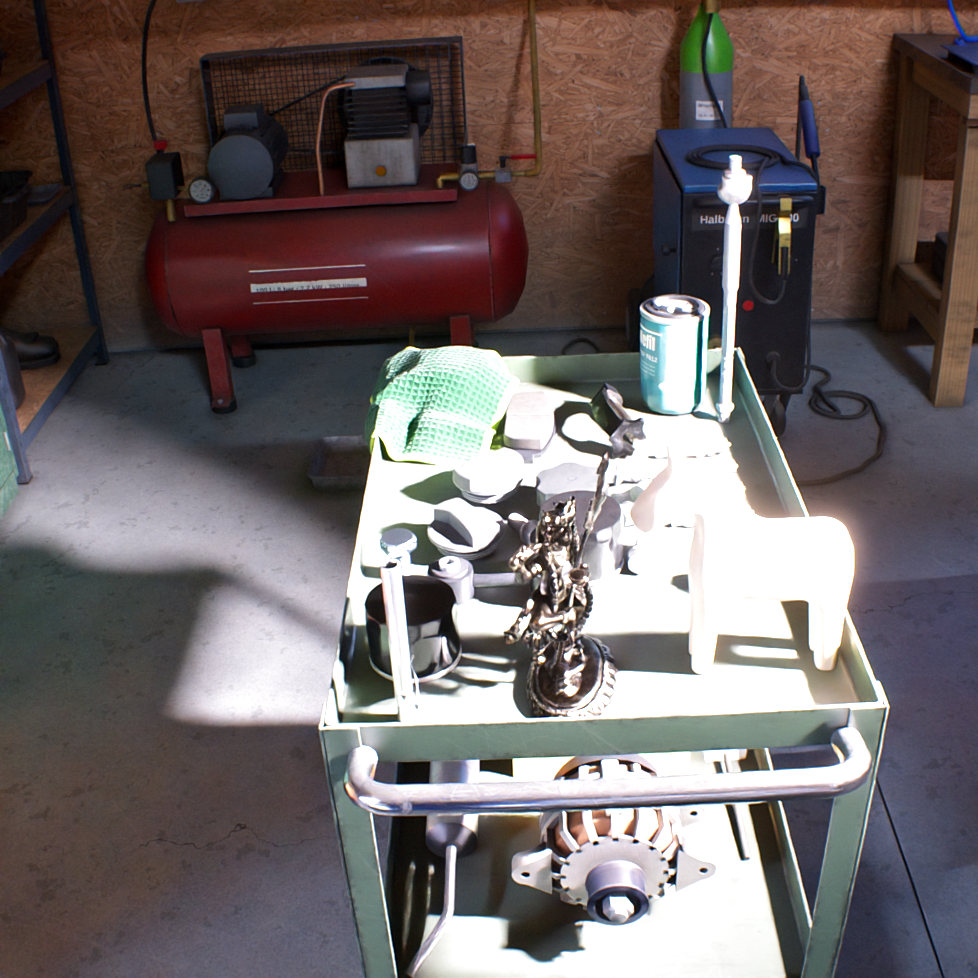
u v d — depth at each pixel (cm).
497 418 134.2
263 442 311.1
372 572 111.4
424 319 317.8
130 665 232.4
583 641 98.5
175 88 325.9
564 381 144.3
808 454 292.2
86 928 175.4
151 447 311.9
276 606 247.8
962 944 164.8
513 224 308.3
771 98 326.6
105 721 217.9
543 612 89.9
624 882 108.7
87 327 356.3
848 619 95.8
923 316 321.5
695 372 132.7
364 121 297.7
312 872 184.9
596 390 142.1
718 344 276.0
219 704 221.3
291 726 215.3
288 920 176.5
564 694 92.6
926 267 339.7
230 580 256.8
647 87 325.7
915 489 275.6
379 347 360.3
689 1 313.5
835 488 277.7
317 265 305.4
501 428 134.9
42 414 309.8
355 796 83.3
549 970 111.8
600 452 129.1
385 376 139.0
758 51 320.0
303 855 188.1
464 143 334.3
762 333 277.2
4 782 204.0
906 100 319.2
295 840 191.0
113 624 244.5
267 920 176.6
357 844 93.8
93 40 318.5
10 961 169.6
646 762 119.6
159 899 180.5
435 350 139.0
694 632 94.8
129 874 185.1
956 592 239.8
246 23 317.0
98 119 330.0
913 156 327.3
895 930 168.3
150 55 321.1
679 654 98.8
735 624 101.9
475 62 322.7
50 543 273.0
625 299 357.7
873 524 263.6
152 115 329.7
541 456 128.8
